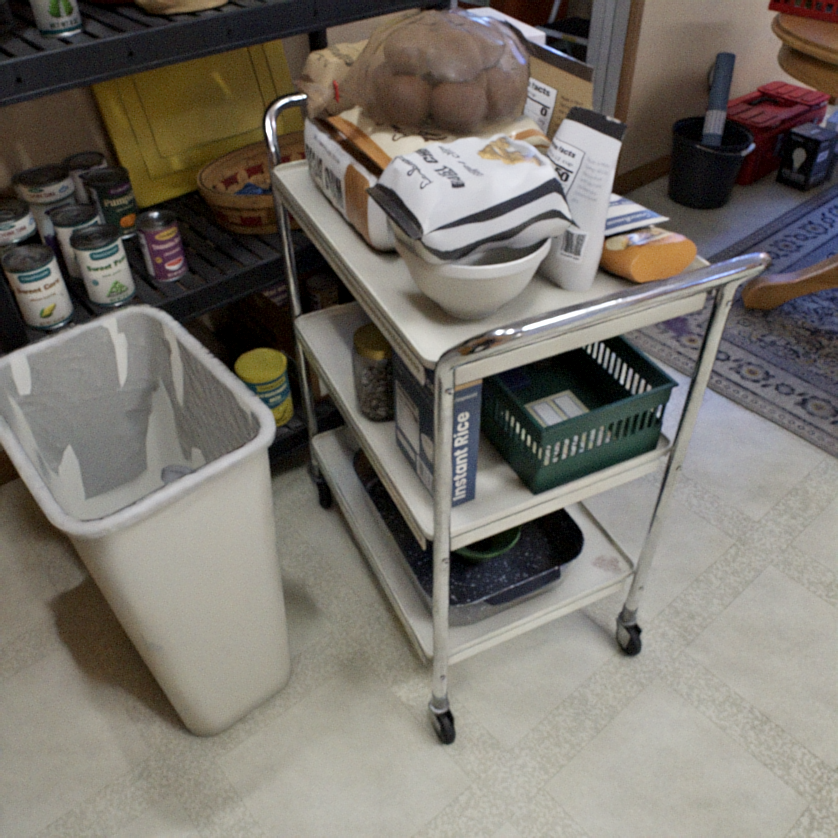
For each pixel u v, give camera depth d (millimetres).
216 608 1067
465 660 1375
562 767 1225
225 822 1166
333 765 1233
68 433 1180
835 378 1958
